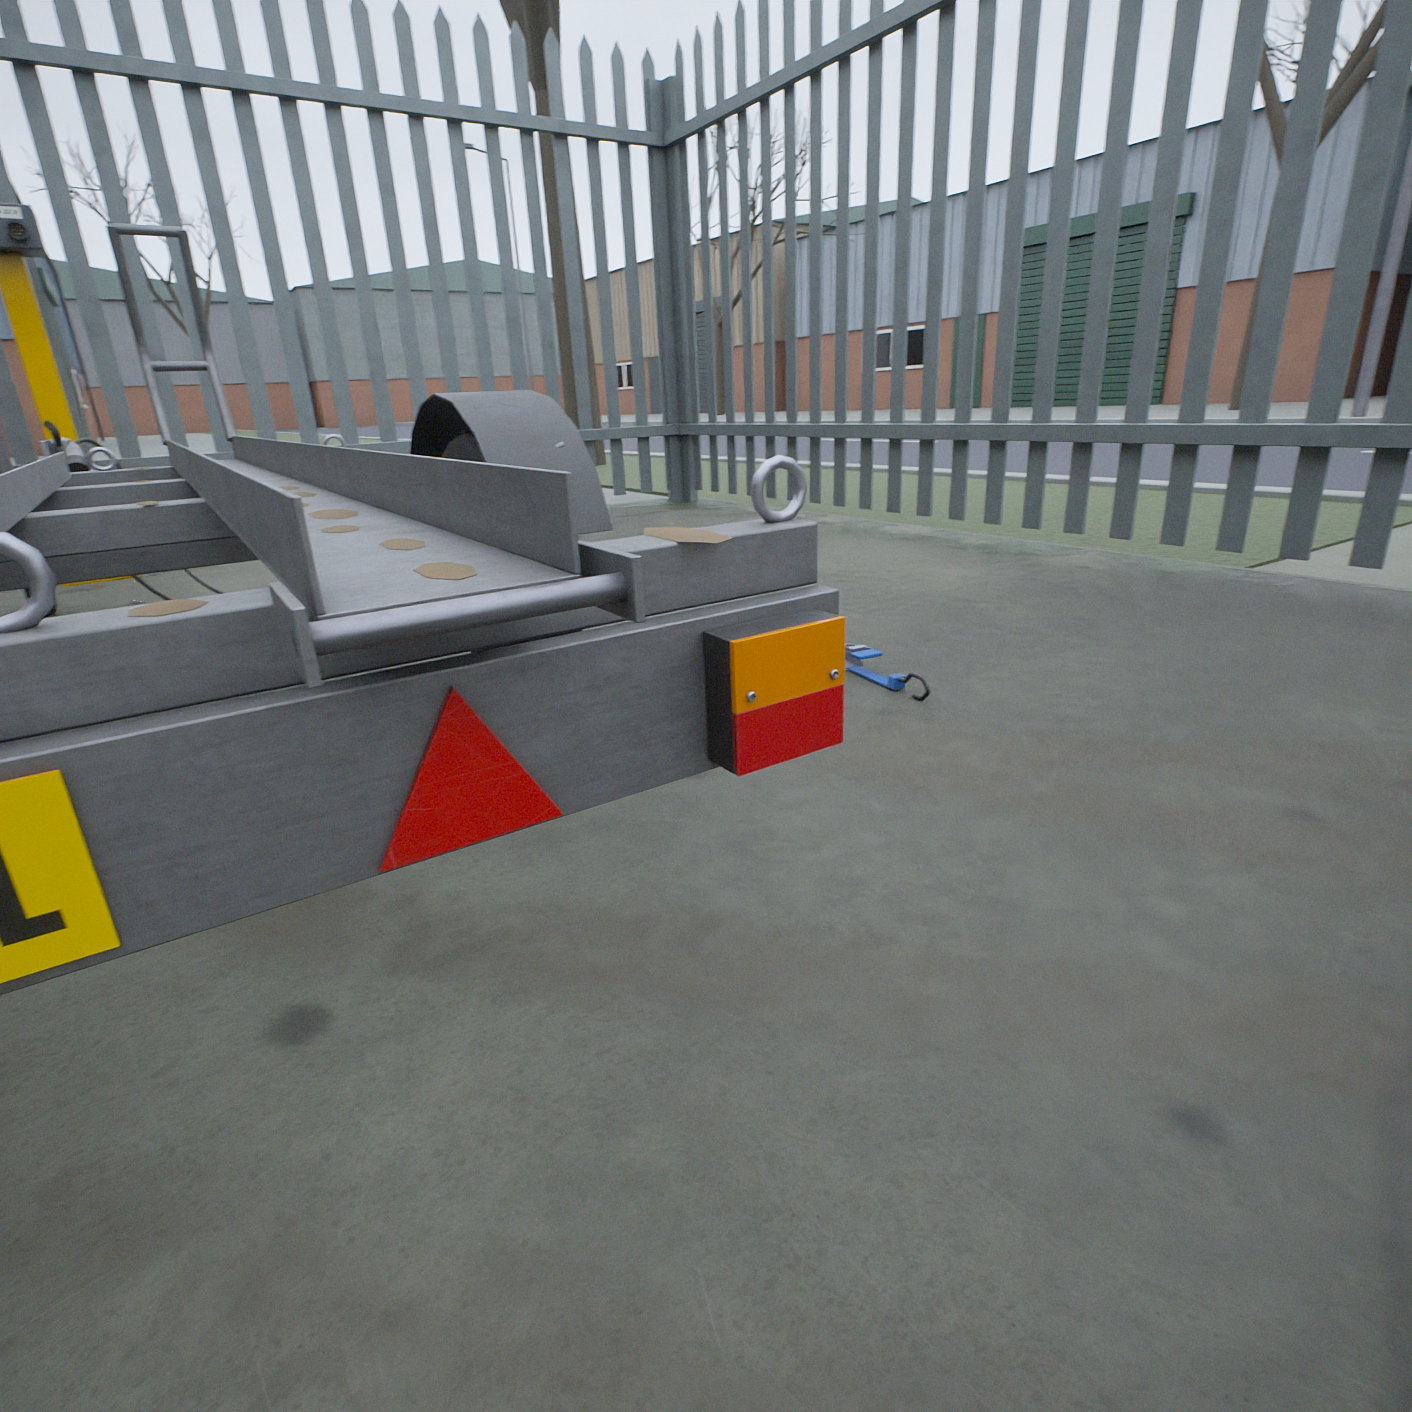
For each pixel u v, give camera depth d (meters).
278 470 1.416
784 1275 0.496
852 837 0.980
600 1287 0.494
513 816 0.536
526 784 0.535
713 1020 0.701
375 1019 0.720
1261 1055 0.640
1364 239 1.796
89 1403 0.446
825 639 0.601
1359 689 1.363
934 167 2.643
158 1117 0.628
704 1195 0.548
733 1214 0.534
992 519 2.762
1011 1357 0.449
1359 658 1.509
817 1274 0.495
